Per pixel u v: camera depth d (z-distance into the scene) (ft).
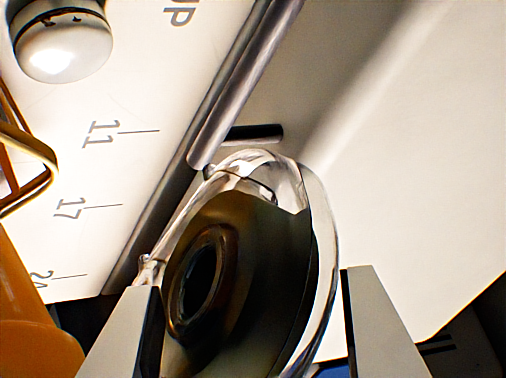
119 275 2.374
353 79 1.501
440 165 1.773
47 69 1.525
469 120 1.663
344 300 0.862
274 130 1.670
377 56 1.450
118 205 2.091
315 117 1.592
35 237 2.090
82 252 2.215
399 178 1.762
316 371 2.628
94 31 1.496
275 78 1.685
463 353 4.539
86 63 1.543
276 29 1.411
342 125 1.558
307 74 1.601
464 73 1.524
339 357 2.557
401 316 2.422
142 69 1.725
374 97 1.505
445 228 2.034
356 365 0.823
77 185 1.972
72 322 2.633
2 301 1.722
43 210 2.009
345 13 1.498
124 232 2.202
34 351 1.658
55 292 2.337
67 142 1.835
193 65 1.764
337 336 2.388
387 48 1.432
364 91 1.497
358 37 1.475
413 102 1.548
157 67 1.734
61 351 1.709
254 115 1.756
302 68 1.612
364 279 0.878
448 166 1.788
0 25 1.514
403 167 1.730
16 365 1.620
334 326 2.319
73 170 1.922
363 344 0.797
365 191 1.760
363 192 1.761
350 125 1.556
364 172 1.696
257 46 1.444
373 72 1.469
